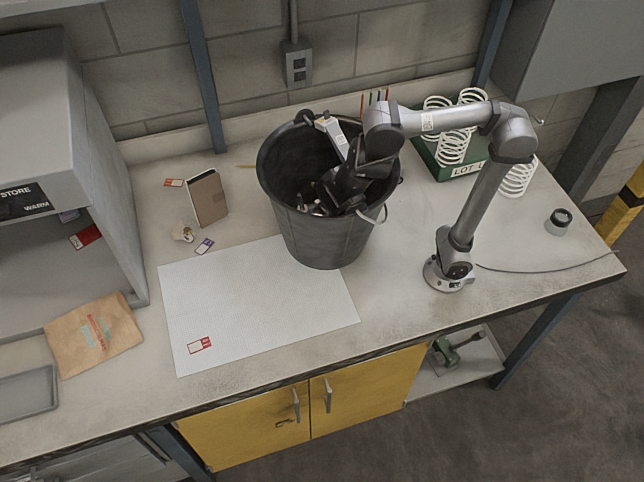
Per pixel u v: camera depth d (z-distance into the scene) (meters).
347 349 1.122
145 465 1.356
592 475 1.811
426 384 1.805
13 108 0.886
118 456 1.237
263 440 1.519
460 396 1.972
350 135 1.186
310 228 1.059
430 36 1.462
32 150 0.827
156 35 1.203
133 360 1.103
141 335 1.136
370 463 1.829
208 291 1.203
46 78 0.935
